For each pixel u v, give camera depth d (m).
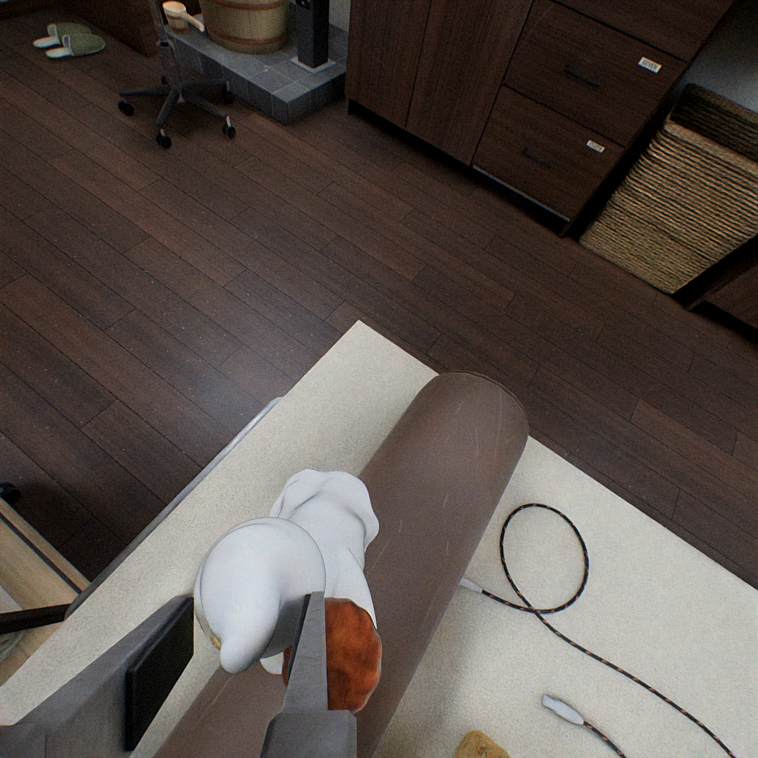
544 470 0.530
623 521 0.514
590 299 1.497
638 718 0.414
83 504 0.929
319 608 0.108
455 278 1.445
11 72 1.615
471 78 1.394
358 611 0.141
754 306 1.380
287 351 1.200
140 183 1.433
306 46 1.706
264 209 1.465
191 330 1.185
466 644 0.421
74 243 1.269
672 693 0.429
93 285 1.207
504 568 0.461
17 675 0.360
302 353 1.204
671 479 1.190
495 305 1.412
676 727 0.416
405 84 1.545
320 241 1.431
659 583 0.483
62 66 1.682
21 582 0.715
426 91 1.517
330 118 1.794
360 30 1.500
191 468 1.002
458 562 0.347
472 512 0.359
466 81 1.410
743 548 1.121
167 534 0.430
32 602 0.704
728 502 1.182
